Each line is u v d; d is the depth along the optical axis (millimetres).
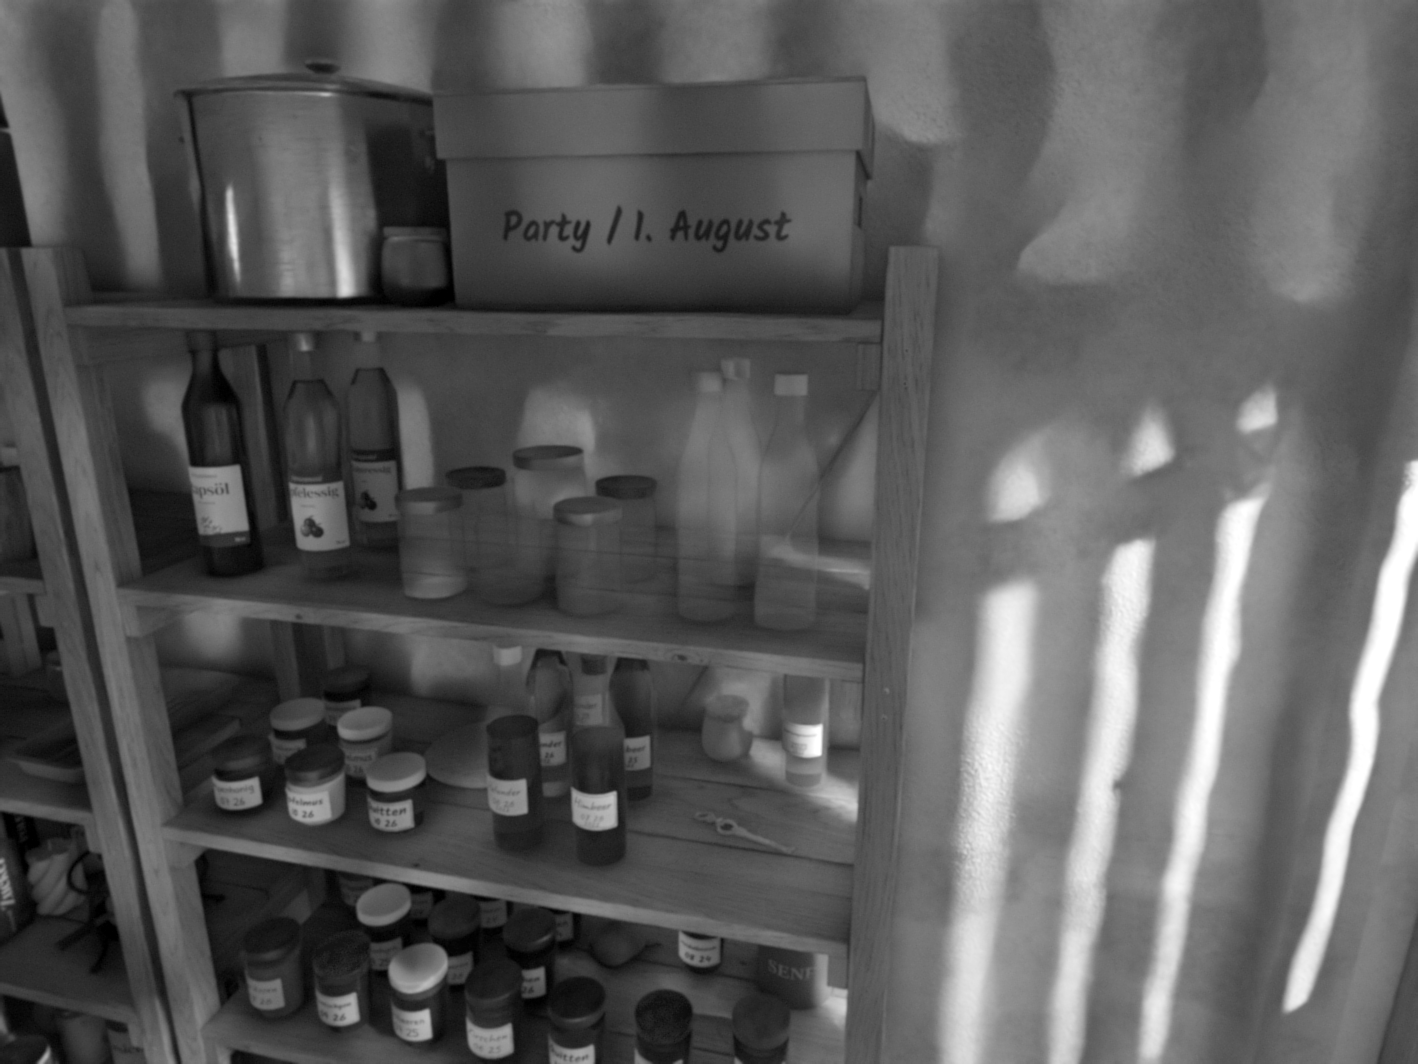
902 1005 1437
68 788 1220
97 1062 1566
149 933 1213
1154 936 1299
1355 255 1023
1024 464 1171
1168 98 1021
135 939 1209
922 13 1058
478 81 1200
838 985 965
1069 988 1361
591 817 1036
